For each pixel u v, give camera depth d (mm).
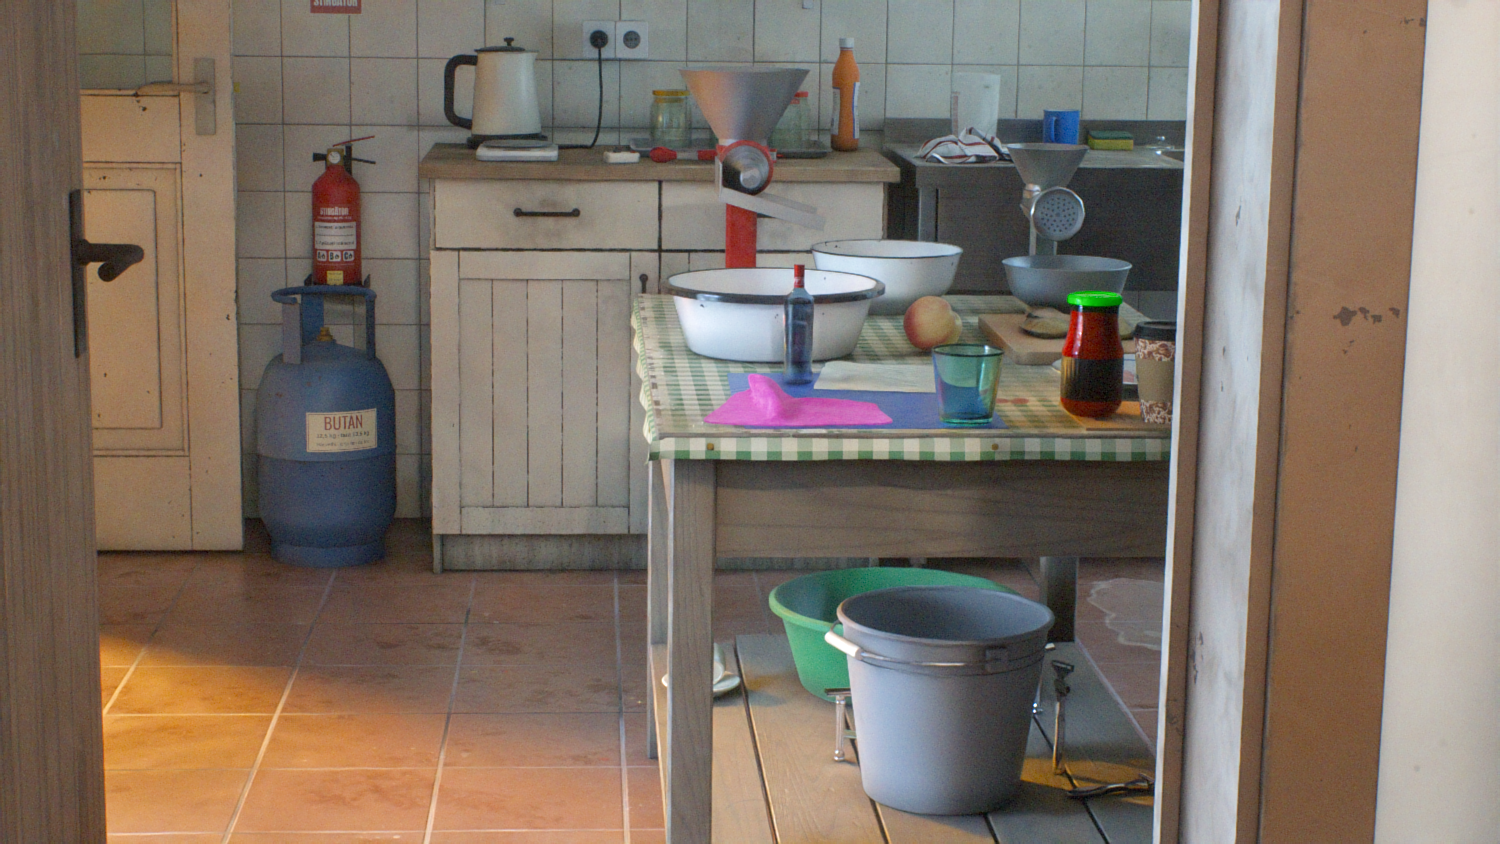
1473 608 1446
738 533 3031
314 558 5388
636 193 5203
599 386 5282
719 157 3983
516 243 5207
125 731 4249
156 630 4879
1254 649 1442
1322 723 1440
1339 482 1414
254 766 4077
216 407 5431
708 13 5699
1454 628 1447
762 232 5235
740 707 3758
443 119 5707
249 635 4853
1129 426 2983
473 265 5210
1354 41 1367
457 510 5306
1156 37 5773
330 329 5782
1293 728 1440
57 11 2331
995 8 5738
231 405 5433
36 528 2247
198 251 5366
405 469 5855
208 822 3813
